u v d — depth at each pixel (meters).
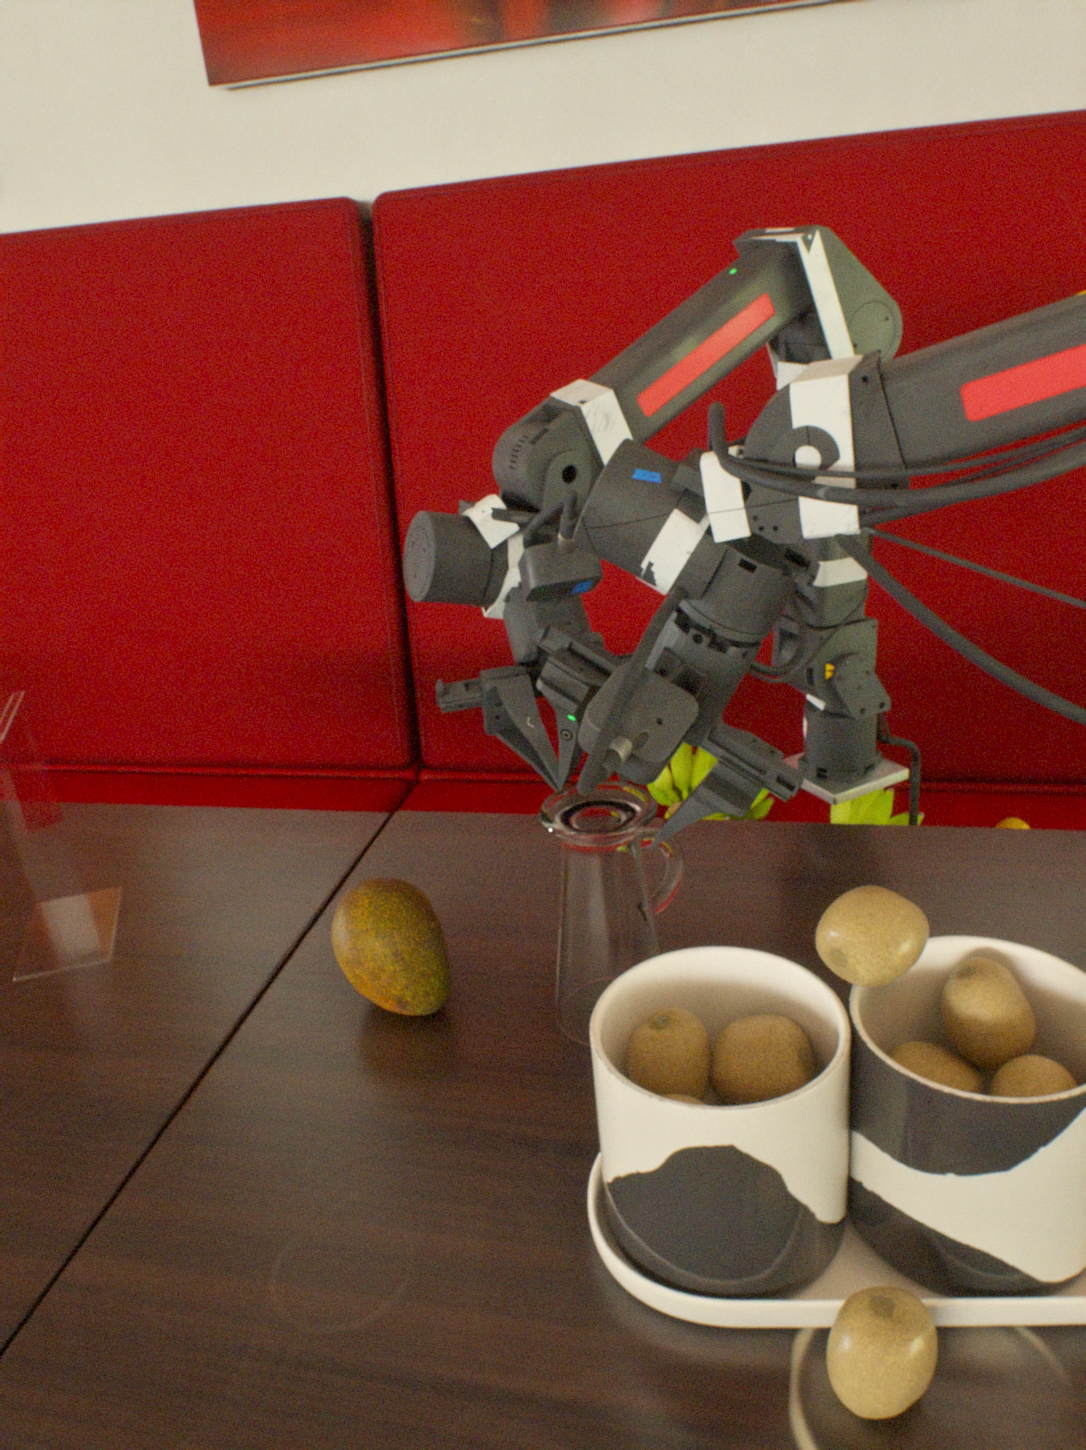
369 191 1.723
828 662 0.914
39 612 1.963
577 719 0.654
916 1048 0.548
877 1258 0.537
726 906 0.832
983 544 1.564
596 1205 0.566
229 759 1.960
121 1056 0.737
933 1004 0.577
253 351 1.742
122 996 0.799
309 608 1.840
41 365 1.832
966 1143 0.473
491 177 1.603
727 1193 0.487
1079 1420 0.462
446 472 1.723
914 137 1.454
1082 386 0.490
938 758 1.665
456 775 1.869
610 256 1.578
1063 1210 0.484
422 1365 0.513
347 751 1.899
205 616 1.888
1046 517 1.535
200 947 0.847
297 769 1.943
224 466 1.805
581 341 1.619
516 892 0.877
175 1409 0.504
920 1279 0.516
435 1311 0.539
